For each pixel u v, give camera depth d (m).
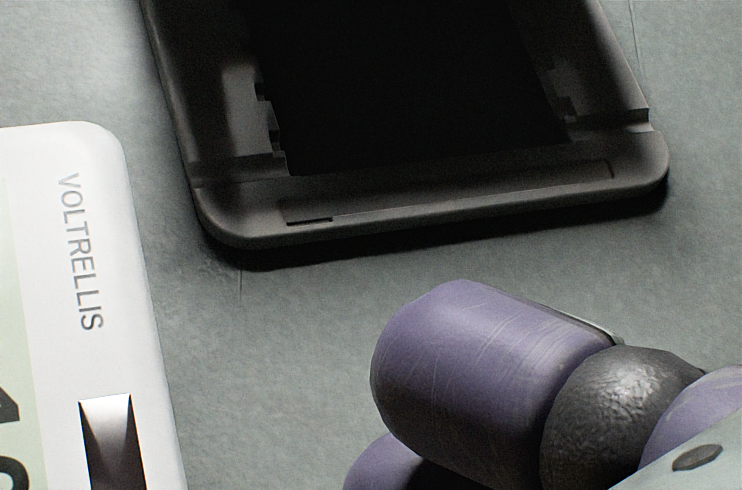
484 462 0.103
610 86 0.298
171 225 0.265
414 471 0.118
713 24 0.320
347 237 0.271
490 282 0.272
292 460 0.244
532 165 0.282
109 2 0.291
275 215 0.265
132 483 0.216
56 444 0.218
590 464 0.097
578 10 0.308
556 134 0.295
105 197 0.242
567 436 0.098
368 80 0.293
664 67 0.310
